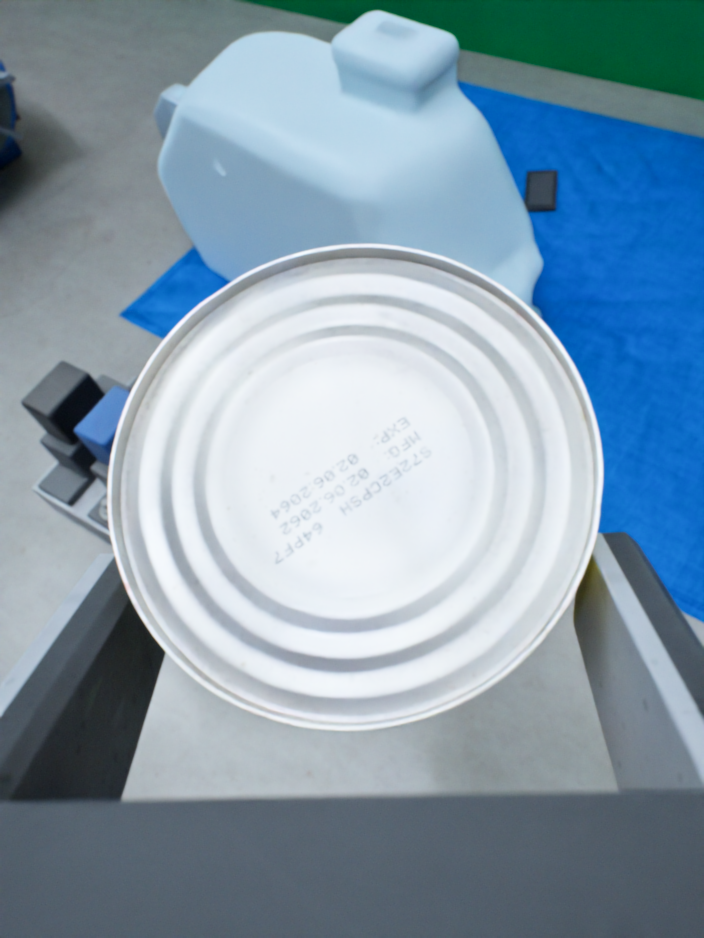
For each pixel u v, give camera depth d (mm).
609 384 421
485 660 104
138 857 59
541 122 560
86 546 421
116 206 594
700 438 393
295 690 106
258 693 107
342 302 121
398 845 58
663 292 451
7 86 586
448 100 335
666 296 449
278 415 118
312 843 58
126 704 113
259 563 113
